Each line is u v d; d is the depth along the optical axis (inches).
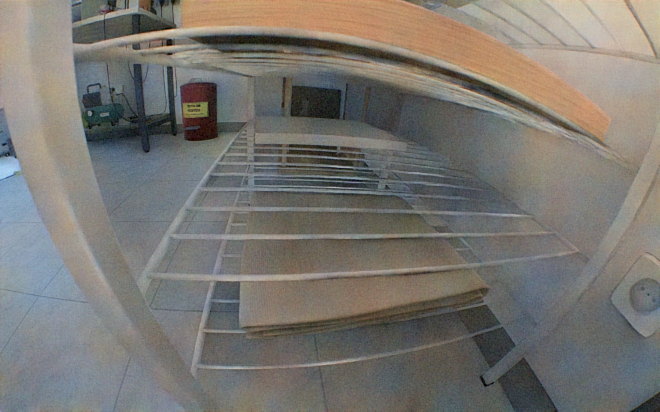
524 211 11.56
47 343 10.45
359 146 17.35
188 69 56.78
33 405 6.78
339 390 12.91
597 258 6.97
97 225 2.88
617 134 6.27
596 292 7.67
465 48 3.57
